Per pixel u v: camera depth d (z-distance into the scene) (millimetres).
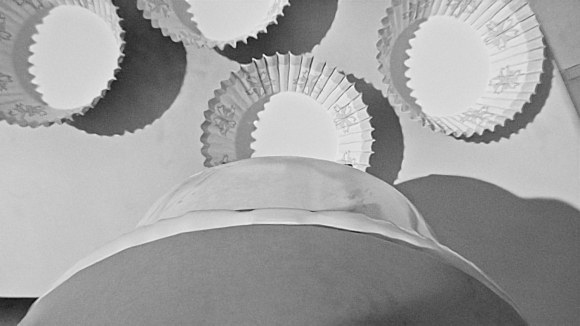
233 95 171
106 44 181
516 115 187
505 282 185
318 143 183
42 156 181
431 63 185
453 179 186
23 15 178
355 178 83
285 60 164
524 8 166
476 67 186
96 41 181
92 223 180
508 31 175
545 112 188
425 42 186
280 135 183
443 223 185
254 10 184
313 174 79
